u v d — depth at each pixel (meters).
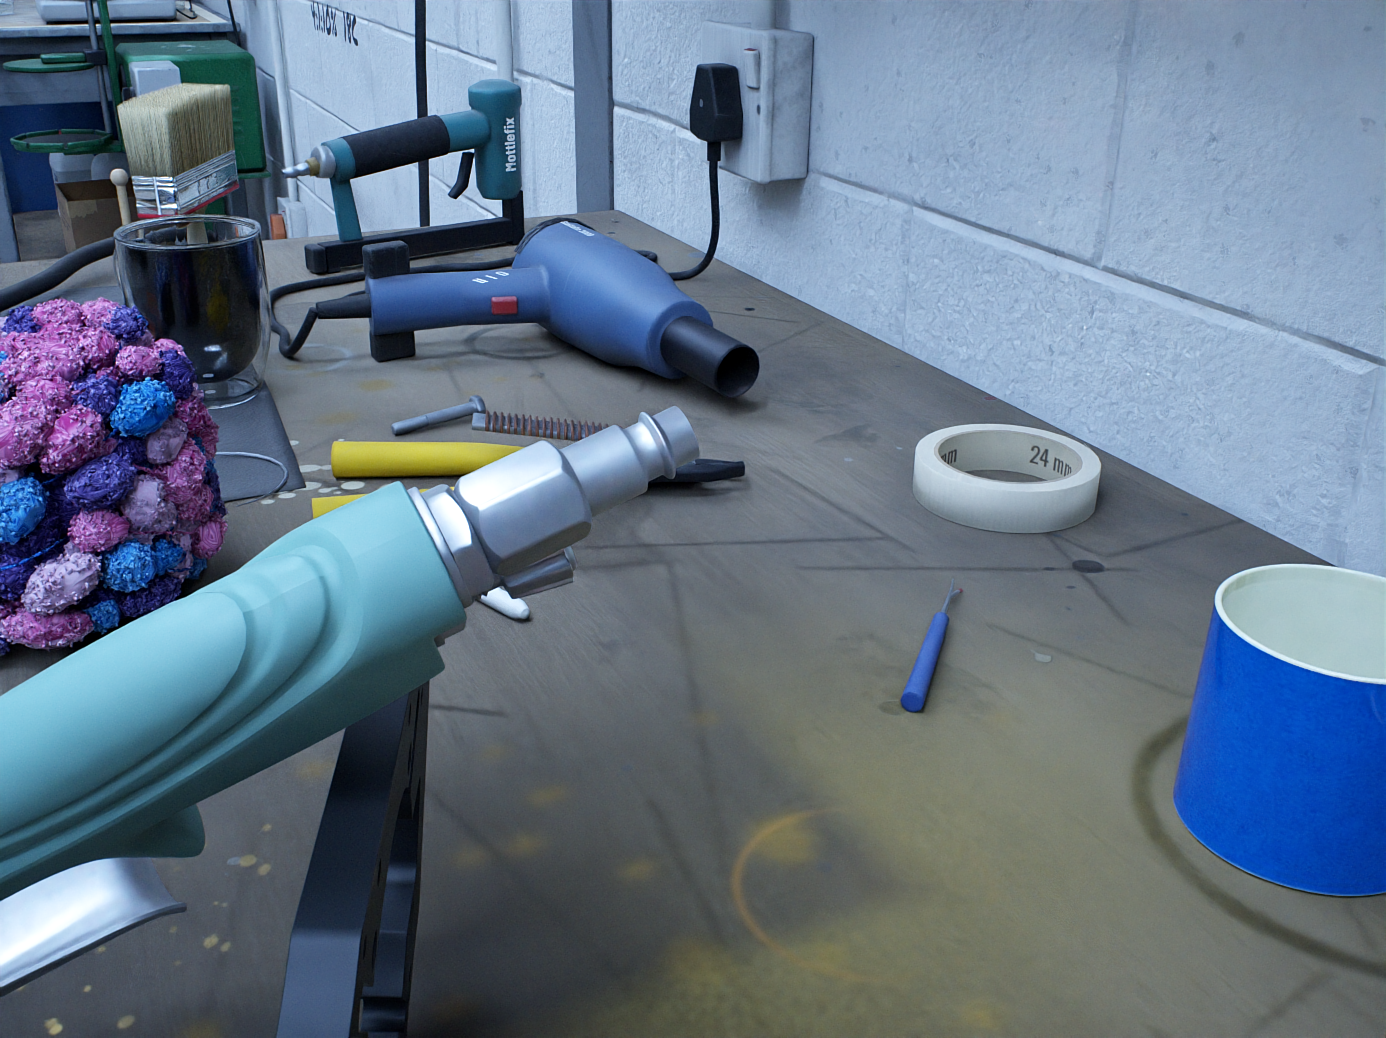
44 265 1.199
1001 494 0.714
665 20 1.292
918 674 0.572
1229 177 0.724
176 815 0.308
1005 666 0.598
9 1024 0.402
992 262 0.915
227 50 3.041
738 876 0.467
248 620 0.240
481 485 0.256
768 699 0.570
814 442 0.838
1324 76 0.662
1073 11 0.808
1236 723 0.462
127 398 0.562
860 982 0.423
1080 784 0.519
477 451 0.771
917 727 0.553
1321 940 0.442
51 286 1.089
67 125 4.622
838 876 0.468
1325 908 0.457
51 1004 0.410
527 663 0.594
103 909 0.340
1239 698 0.459
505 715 0.556
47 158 4.633
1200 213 0.746
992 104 0.888
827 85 1.060
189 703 0.240
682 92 1.286
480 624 0.625
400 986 0.364
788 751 0.536
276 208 3.410
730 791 0.511
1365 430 0.680
